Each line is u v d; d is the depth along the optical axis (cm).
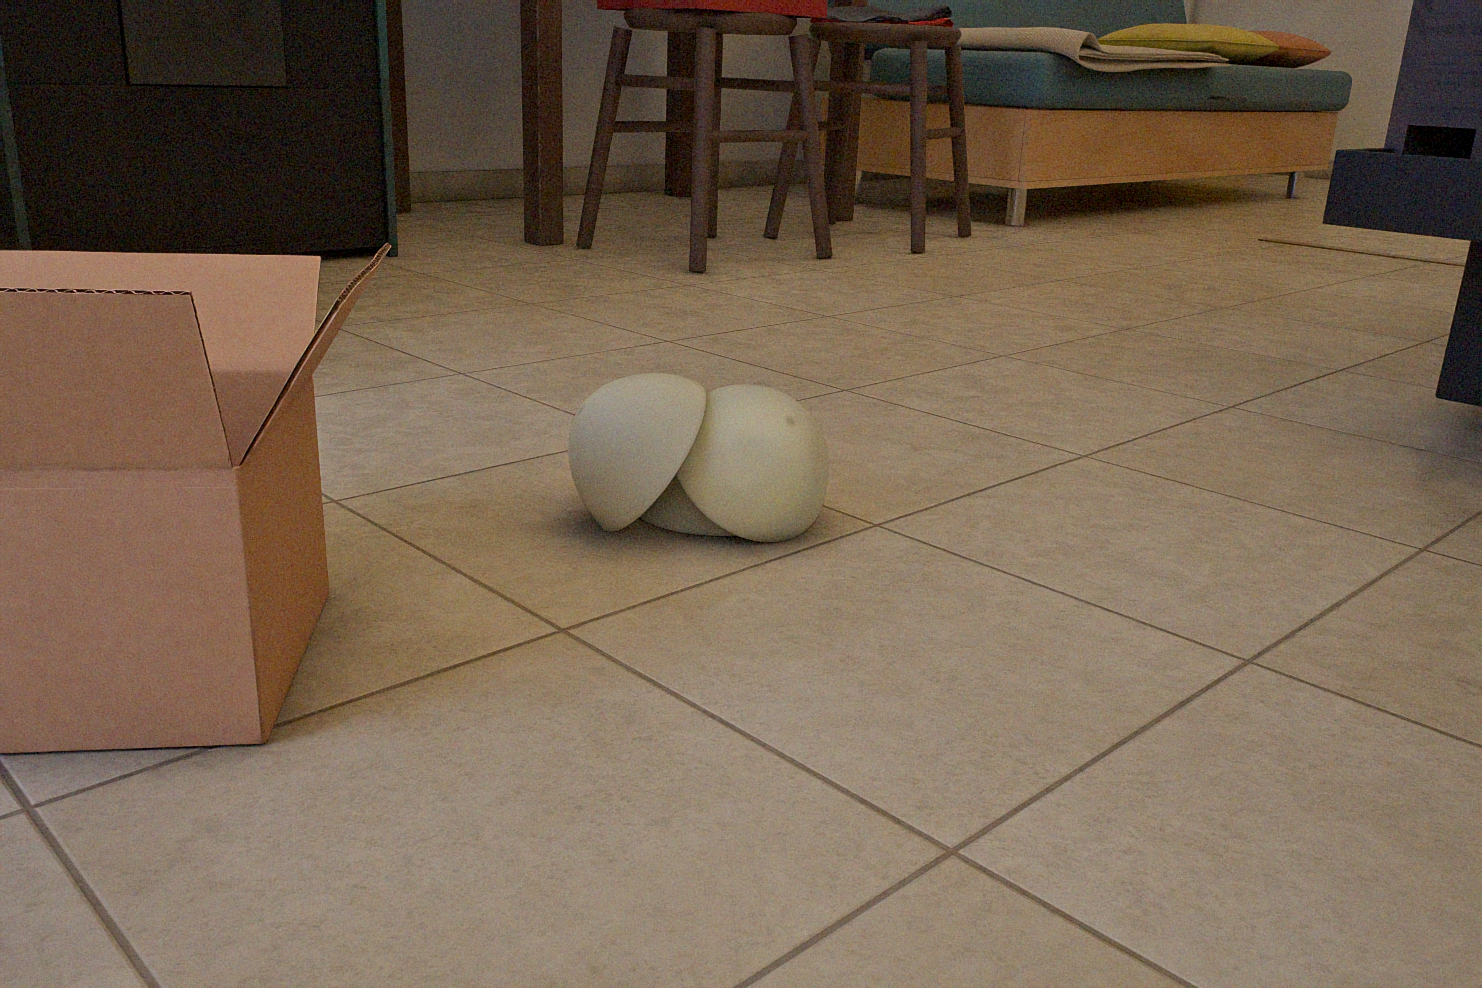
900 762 70.1
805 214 327.0
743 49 380.9
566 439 126.7
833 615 88.5
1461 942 57.1
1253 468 126.4
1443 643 88.0
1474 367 141.7
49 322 56.8
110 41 191.9
